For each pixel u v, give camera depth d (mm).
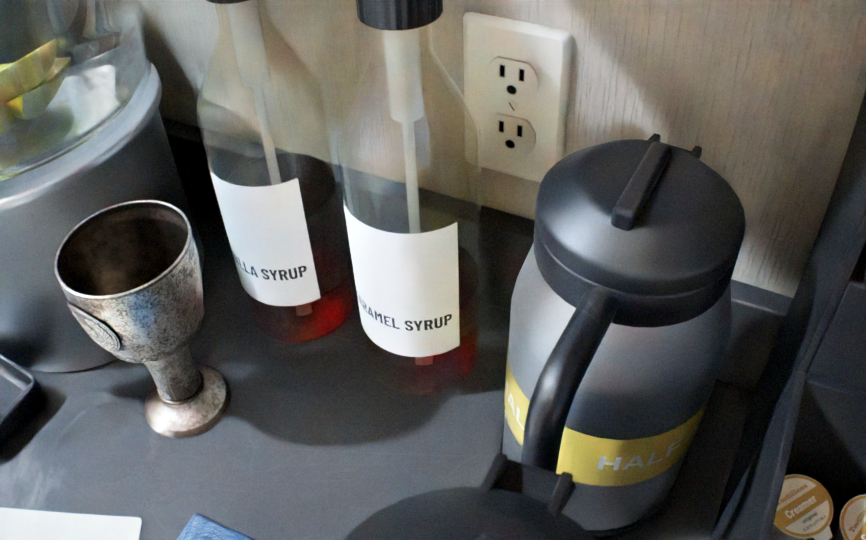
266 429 502
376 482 469
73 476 473
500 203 538
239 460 484
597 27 416
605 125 456
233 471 477
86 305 394
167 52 602
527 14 432
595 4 407
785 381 347
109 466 480
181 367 479
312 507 457
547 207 321
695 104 417
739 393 505
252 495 464
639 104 435
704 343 325
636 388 327
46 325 507
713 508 440
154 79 525
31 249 464
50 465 479
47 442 494
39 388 514
